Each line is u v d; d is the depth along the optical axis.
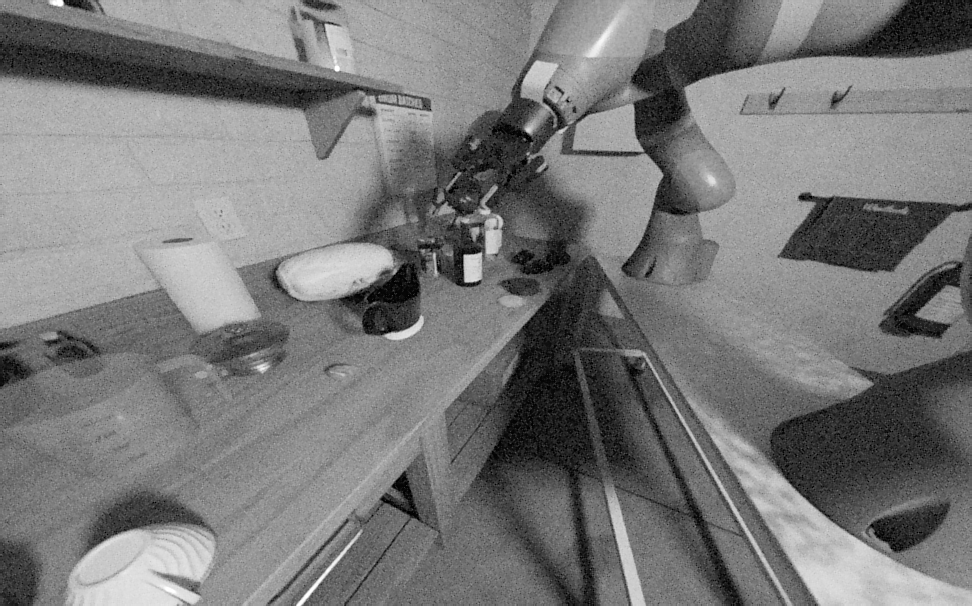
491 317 0.724
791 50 0.349
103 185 0.544
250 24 0.645
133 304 0.610
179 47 0.421
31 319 0.523
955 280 1.330
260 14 0.654
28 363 0.522
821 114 1.318
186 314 0.598
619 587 0.865
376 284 0.786
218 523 0.322
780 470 0.432
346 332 0.652
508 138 0.428
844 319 1.687
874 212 1.352
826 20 0.316
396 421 0.446
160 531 0.272
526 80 0.389
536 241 1.321
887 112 1.235
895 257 1.402
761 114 1.392
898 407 0.342
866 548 0.349
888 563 0.337
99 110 0.516
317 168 0.859
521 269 1.014
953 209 1.250
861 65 1.207
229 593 0.273
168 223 0.632
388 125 1.002
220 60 0.479
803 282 1.672
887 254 1.406
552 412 1.432
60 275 0.535
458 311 0.747
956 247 1.368
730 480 0.435
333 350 0.594
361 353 0.588
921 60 1.145
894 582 0.322
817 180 1.434
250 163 0.721
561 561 0.916
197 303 0.582
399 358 0.577
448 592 0.846
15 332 0.501
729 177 0.819
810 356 0.679
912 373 0.363
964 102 1.144
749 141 1.457
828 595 0.311
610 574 0.891
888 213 1.339
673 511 1.051
